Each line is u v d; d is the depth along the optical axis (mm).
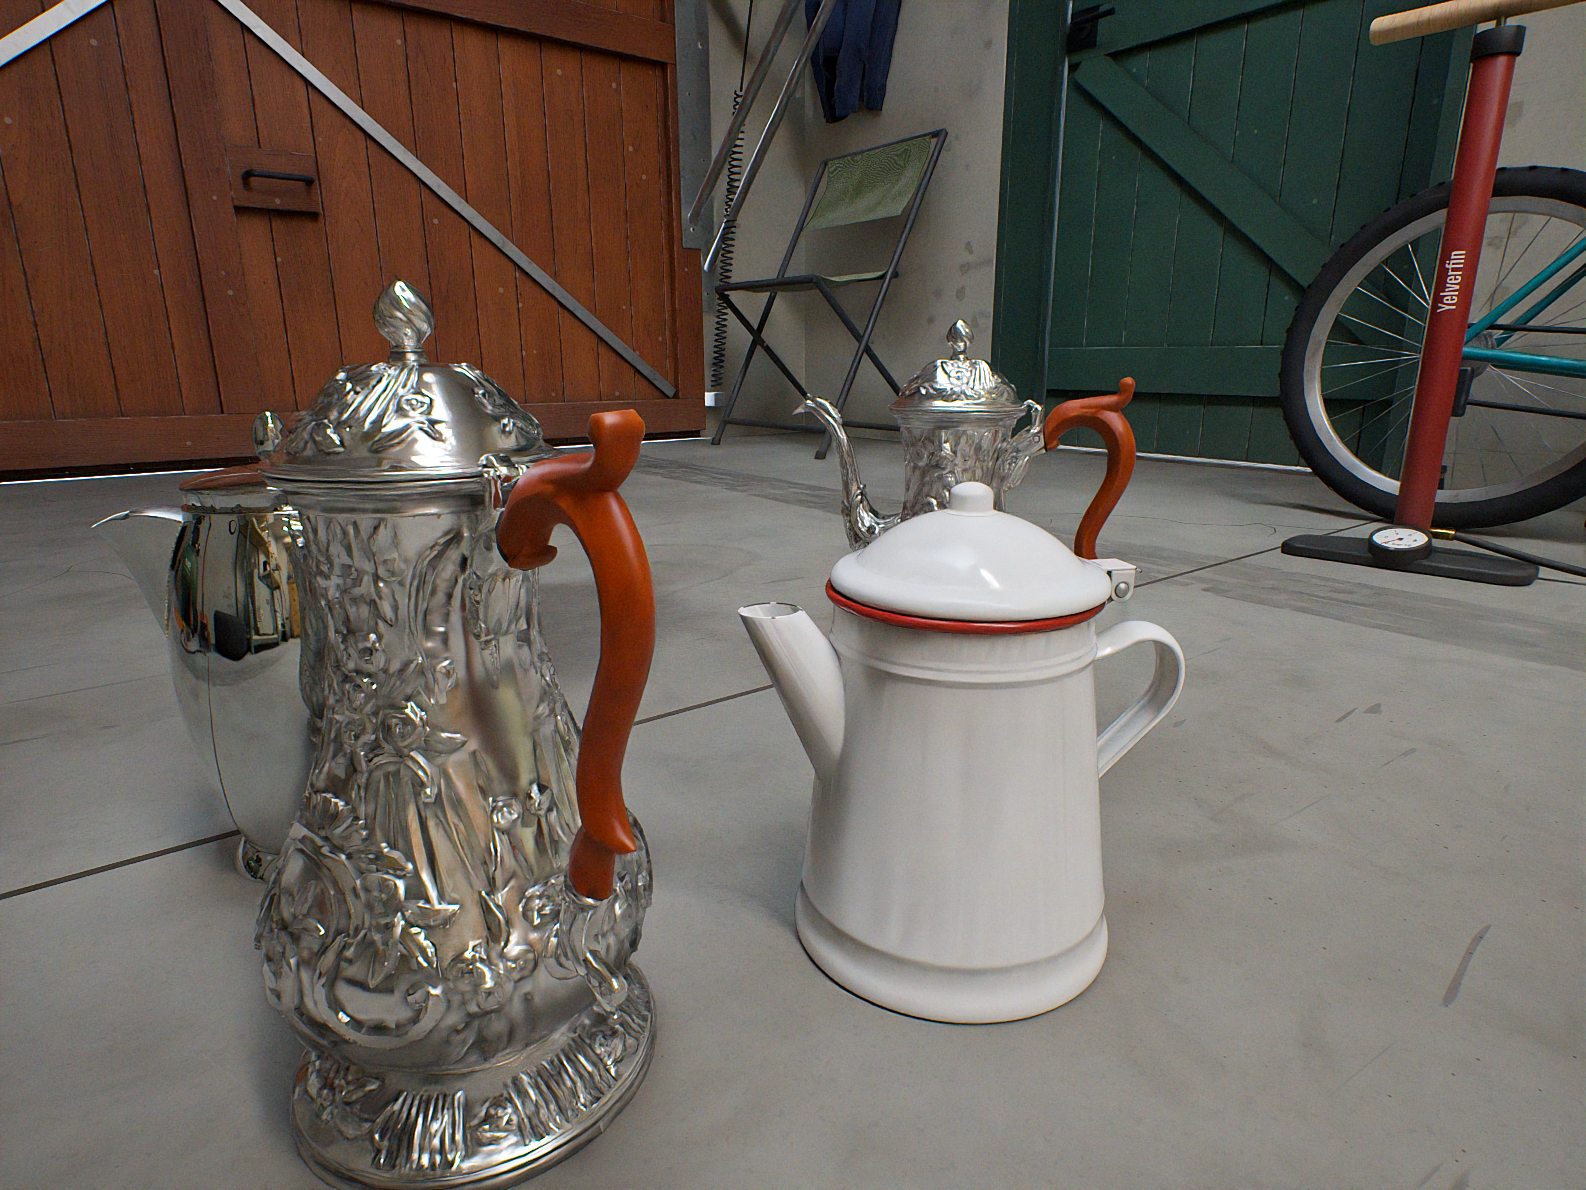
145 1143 291
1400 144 1753
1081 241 2332
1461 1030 340
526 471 229
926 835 335
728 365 2812
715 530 1316
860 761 348
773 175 2773
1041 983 346
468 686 265
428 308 262
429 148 2142
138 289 1861
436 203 2175
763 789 529
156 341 1896
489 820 265
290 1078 317
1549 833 480
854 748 350
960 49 2297
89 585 1002
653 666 739
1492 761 565
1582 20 1380
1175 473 1952
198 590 391
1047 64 2247
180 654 401
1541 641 802
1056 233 2397
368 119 2040
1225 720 629
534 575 286
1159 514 1447
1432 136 1711
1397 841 472
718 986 364
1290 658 758
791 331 2933
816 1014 348
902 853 340
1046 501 1577
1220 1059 326
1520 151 1462
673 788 530
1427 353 1046
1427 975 370
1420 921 405
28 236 1742
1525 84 1444
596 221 2428
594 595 959
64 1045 333
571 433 2473
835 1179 278
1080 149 2292
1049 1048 331
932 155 2255
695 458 2245
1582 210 1164
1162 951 385
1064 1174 280
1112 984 365
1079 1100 308
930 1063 324
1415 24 1001
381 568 249
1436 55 1687
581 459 211
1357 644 794
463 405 252
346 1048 259
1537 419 1500
